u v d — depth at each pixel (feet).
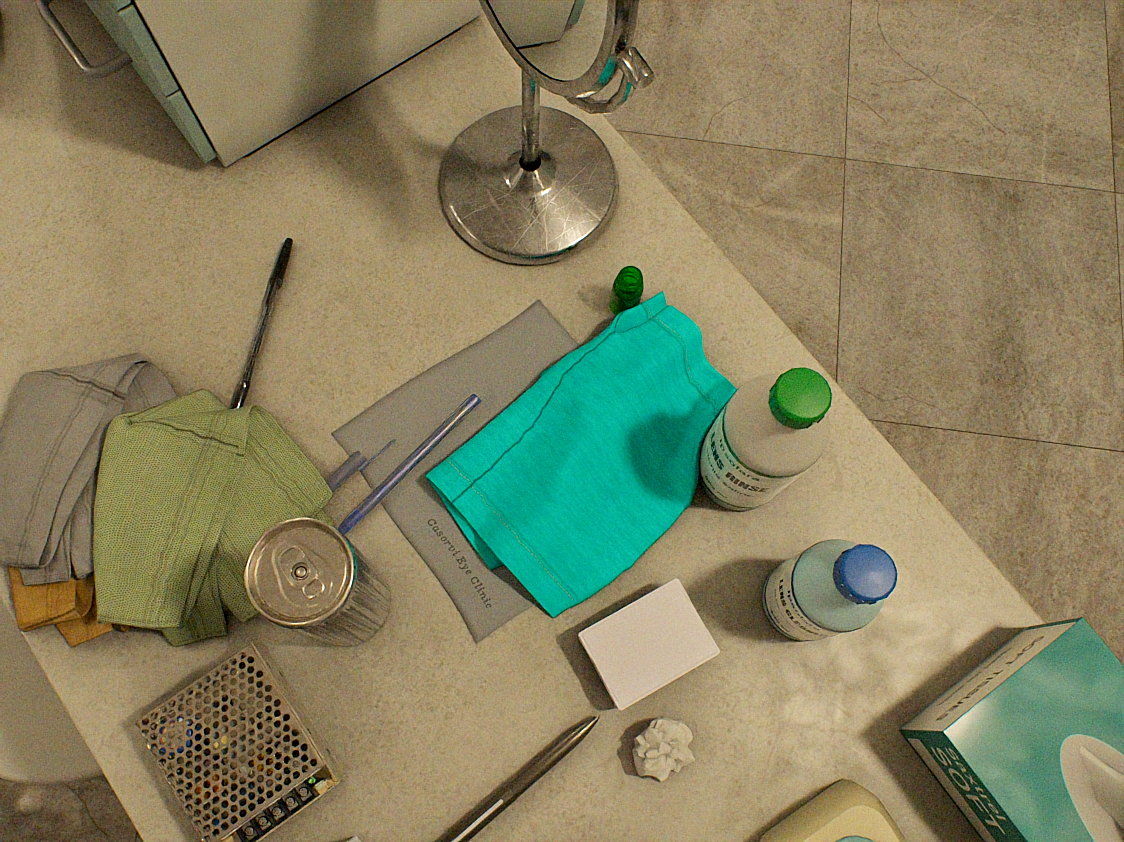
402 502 2.180
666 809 2.011
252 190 2.400
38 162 2.405
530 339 2.304
